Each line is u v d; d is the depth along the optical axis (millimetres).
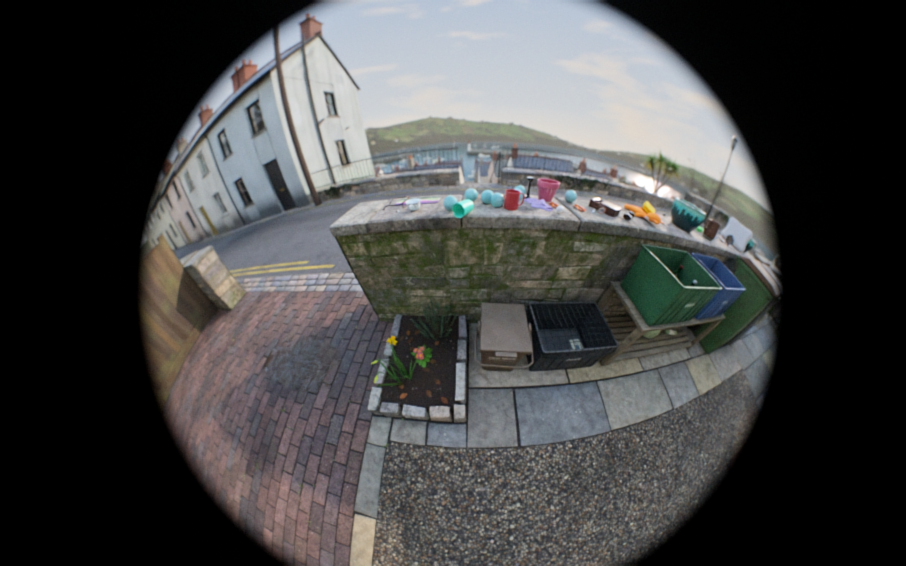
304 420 967
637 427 836
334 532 483
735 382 697
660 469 576
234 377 1096
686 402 823
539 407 1053
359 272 1215
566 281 1212
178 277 1037
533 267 1136
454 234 988
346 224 938
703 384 856
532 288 1276
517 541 511
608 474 684
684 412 779
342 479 739
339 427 969
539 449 876
